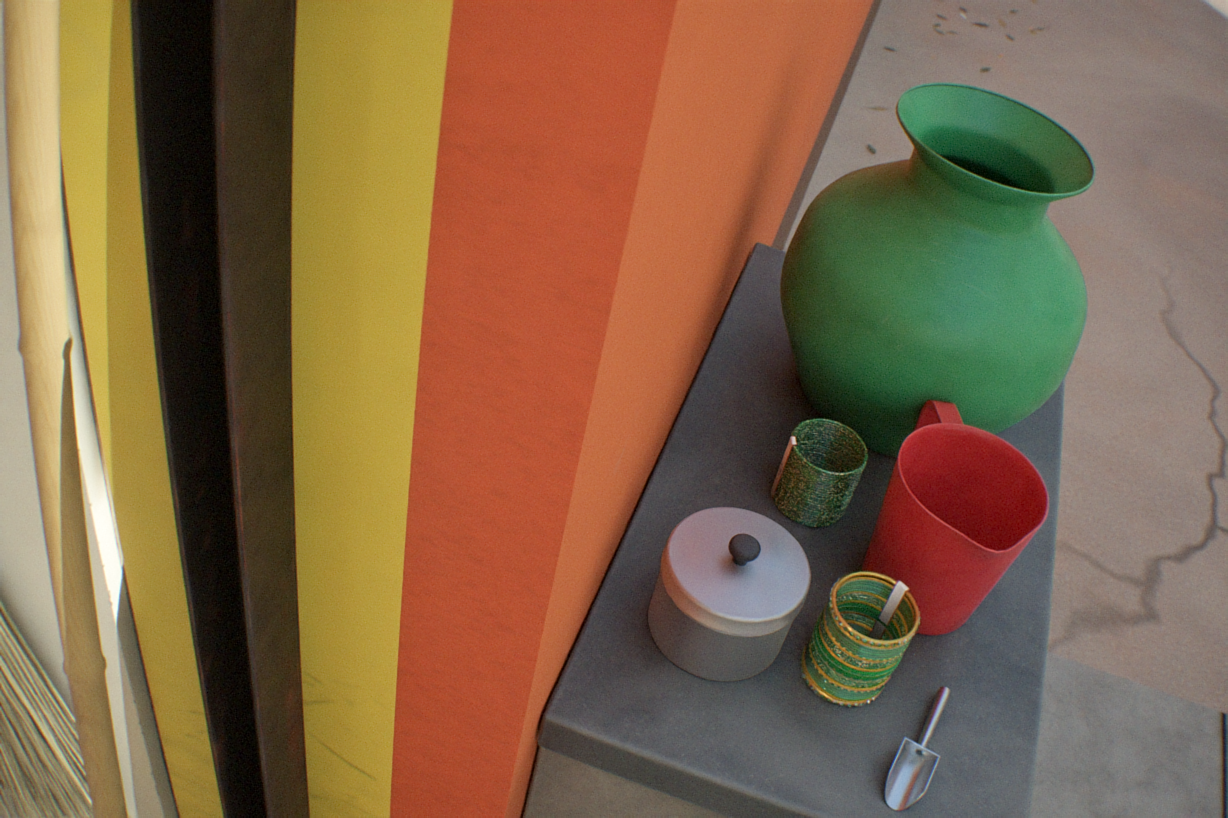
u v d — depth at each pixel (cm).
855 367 94.9
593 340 52.6
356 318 56.4
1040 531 100.4
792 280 99.6
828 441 98.1
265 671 71.0
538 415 56.5
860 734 82.7
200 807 99.0
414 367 57.2
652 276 60.1
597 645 84.9
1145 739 142.9
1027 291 91.2
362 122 49.3
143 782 97.7
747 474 99.8
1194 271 230.6
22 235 51.7
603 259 49.8
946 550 82.6
